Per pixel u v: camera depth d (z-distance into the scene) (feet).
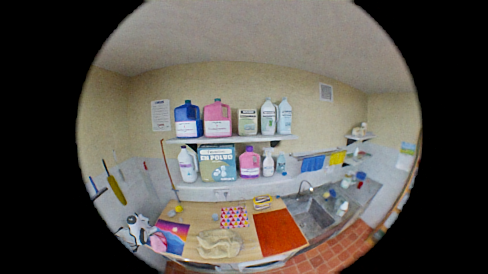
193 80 2.381
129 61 1.218
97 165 0.822
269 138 2.145
